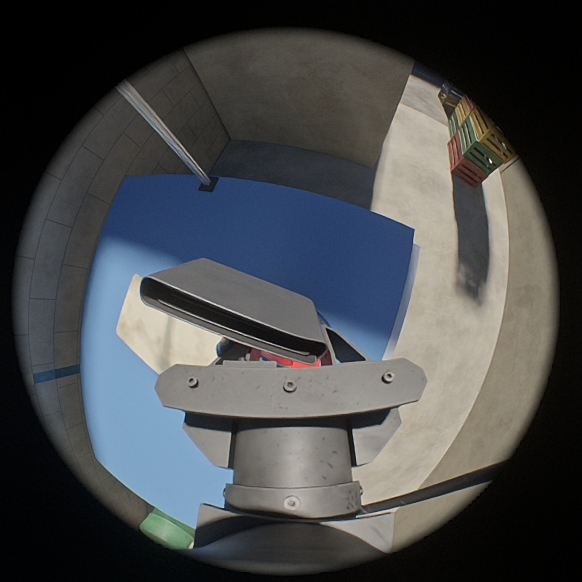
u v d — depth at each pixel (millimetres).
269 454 64
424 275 1380
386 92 641
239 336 107
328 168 1485
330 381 72
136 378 638
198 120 1084
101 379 667
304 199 588
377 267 560
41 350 516
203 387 70
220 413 63
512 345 1017
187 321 103
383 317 554
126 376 645
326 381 72
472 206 1320
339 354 138
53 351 615
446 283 1354
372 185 1442
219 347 218
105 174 671
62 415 623
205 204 624
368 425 83
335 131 1171
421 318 1375
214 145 1438
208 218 620
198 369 77
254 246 599
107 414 664
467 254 1329
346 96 797
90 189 625
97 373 671
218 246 612
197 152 1300
